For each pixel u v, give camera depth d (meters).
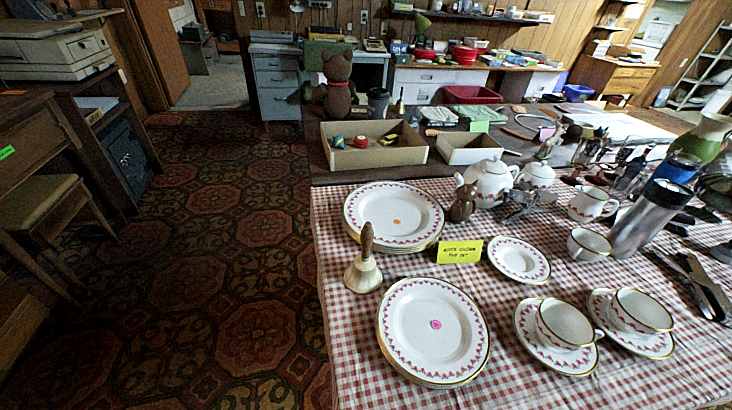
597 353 0.480
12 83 1.268
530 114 1.507
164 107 2.908
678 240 0.768
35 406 0.955
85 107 1.537
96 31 1.472
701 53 4.130
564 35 3.485
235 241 1.605
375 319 0.498
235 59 4.829
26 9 1.518
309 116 1.243
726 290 0.641
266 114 2.597
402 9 2.633
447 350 0.467
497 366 0.469
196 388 1.033
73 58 1.302
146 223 1.659
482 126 1.227
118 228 1.581
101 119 1.509
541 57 3.266
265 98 2.508
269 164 2.277
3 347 0.948
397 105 1.345
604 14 3.440
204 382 1.049
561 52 3.620
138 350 1.117
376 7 2.813
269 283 1.406
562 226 0.776
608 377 0.469
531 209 0.775
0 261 1.351
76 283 1.216
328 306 0.530
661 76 4.265
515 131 1.298
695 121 4.140
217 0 4.550
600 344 0.514
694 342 0.532
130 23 2.435
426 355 0.459
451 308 0.528
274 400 1.023
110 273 1.378
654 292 0.619
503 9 3.077
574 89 3.434
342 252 0.638
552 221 0.790
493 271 0.630
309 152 0.988
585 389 0.452
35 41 1.201
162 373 1.062
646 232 0.627
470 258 0.639
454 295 0.540
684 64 4.243
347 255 0.632
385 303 0.514
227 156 2.322
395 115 1.336
